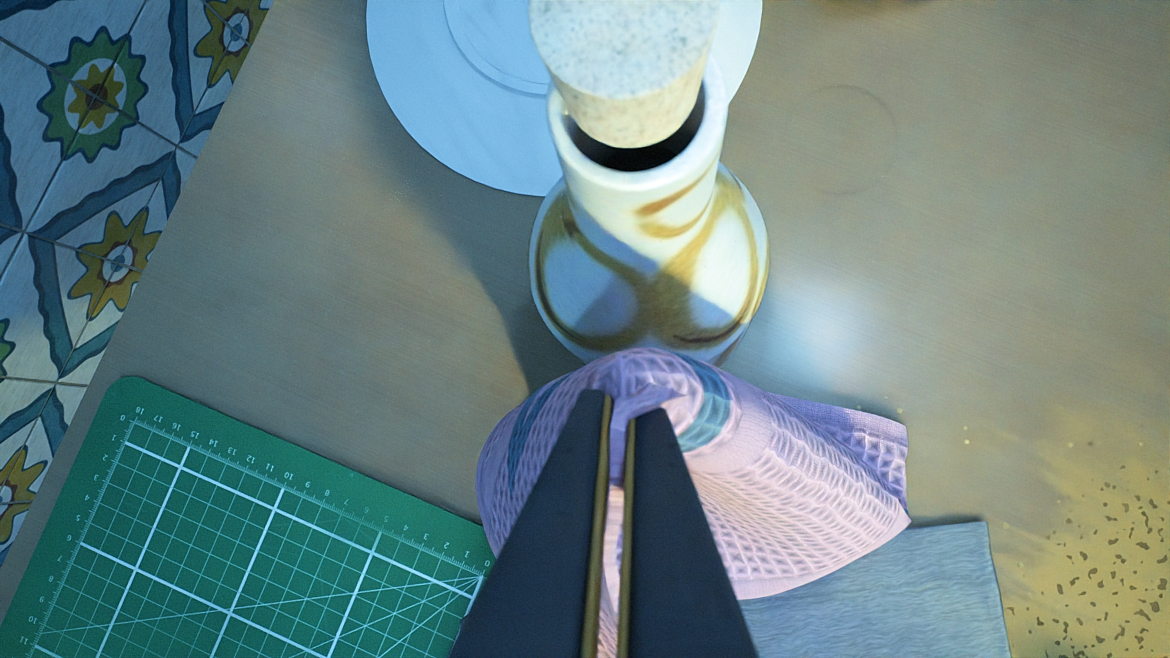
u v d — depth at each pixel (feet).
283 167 1.430
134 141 2.965
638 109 0.420
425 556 1.312
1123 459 1.234
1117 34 1.314
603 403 0.461
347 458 1.356
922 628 1.222
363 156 1.417
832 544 1.019
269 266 1.410
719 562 0.365
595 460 0.422
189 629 1.336
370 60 1.438
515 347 1.351
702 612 0.341
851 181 1.328
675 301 0.767
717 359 0.993
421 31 1.391
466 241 1.381
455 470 1.336
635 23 0.405
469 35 1.368
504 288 1.364
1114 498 1.229
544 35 0.409
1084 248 1.280
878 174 1.325
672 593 0.349
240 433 1.367
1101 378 1.254
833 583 1.227
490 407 1.343
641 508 0.392
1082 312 1.269
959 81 1.330
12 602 1.371
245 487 1.355
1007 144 1.311
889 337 1.293
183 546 1.354
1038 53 1.323
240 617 1.330
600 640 0.753
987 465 1.255
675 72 0.400
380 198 1.405
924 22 1.348
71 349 3.112
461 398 1.349
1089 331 1.264
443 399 1.352
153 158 3.088
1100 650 1.206
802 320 1.309
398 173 1.407
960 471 1.258
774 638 1.206
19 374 2.926
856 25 1.359
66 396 3.189
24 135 2.542
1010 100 1.319
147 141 3.024
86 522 1.375
